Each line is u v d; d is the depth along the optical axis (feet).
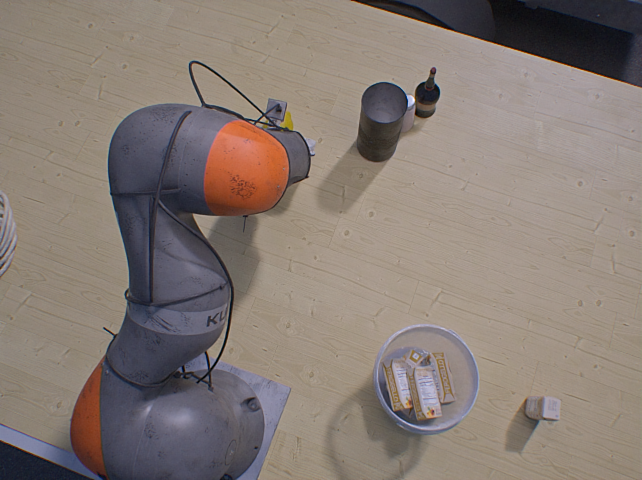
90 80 4.755
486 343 4.086
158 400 2.575
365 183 4.463
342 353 4.070
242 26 4.908
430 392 3.615
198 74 4.767
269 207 2.350
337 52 4.824
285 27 4.902
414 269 4.253
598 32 7.802
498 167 4.498
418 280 4.227
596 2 5.667
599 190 4.434
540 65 4.775
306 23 4.913
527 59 4.793
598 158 4.516
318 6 4.966
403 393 3.654
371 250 4.299
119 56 4.824
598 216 4.370
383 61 4.795
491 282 4.220
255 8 4.963
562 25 7.840
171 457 2.489
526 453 3.863
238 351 4.078
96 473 2.616
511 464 3.842
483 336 4.101
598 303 4.168
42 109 4.676
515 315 4.145
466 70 4.764
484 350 4.071
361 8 4.957
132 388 2.460
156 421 2.515
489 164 4.506
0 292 4.217
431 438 3.895
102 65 4.798
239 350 4.080
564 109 4.649
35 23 4.929
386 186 4.454
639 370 4.023
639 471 3.825
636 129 4.591
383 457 3.860
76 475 6.145
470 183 4.458
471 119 4.626
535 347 4.075
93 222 4.378
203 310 2.374
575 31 7.809
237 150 2.152
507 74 4.751
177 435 2.511
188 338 2.383
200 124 2.168
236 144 2.155
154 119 2.178
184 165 2.139
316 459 3.859
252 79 4.750
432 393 3.620
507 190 4.439
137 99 4.699
